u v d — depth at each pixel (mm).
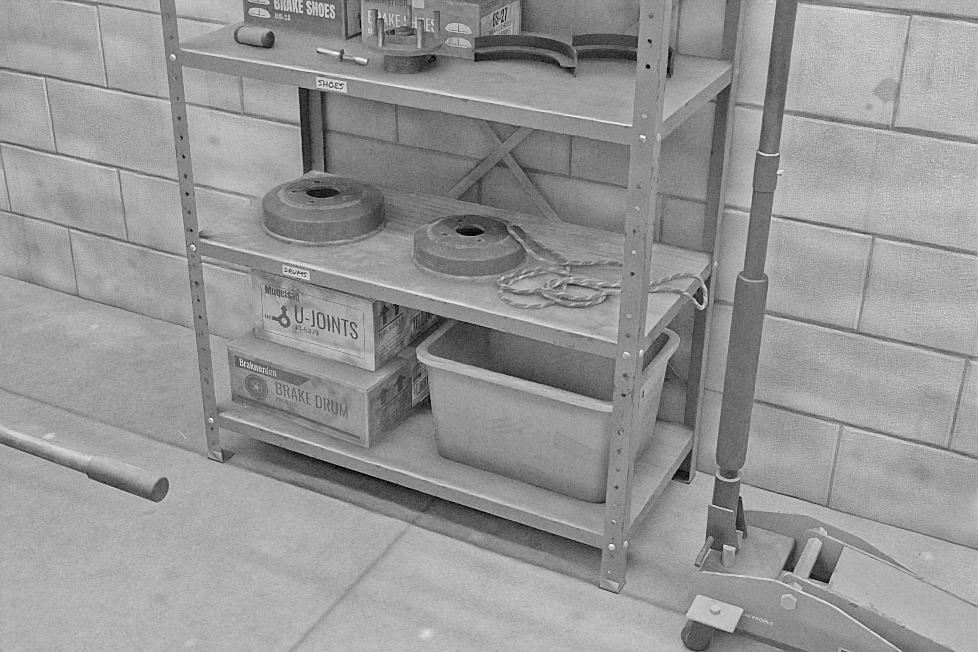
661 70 1873
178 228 3104
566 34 2407
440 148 2648
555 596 2316
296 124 2803
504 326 2194
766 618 2147
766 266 2413
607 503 2247
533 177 2571
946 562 2420
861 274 2331
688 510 2559
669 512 2552
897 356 2365
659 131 1930
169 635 2210
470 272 2294
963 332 2286
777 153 1905
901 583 2160
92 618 2246
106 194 3171
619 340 2092
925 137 2176
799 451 2549
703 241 2432
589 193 2527
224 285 3110
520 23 2374
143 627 2227
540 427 2339
